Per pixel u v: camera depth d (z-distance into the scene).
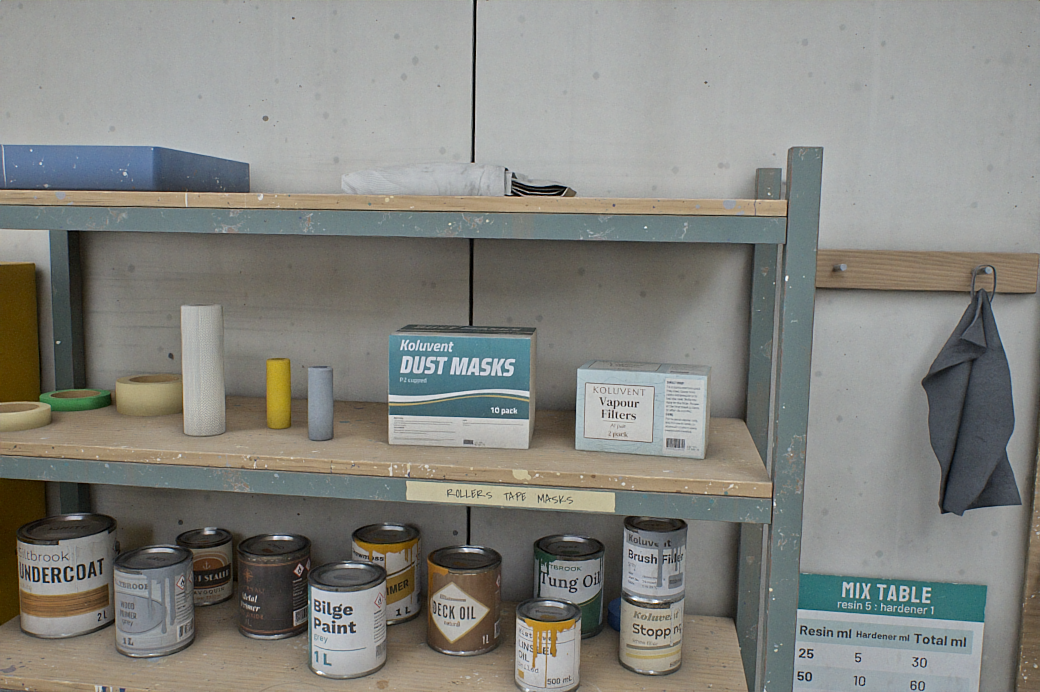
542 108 1.517
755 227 1.093
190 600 1.415
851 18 1.434
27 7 1.623
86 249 1.661
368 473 1.200
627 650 1.363
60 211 1.217
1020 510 1.483
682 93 1.483
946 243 1.452
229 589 1.594
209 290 1.636
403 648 1.421
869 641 1.537
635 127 1.499
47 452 1.263
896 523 1.514
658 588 1.330
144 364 1.671
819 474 1.522
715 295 1.512
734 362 1.521
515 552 1.612
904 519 1.511
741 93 1.470
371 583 1.322
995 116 1.421
